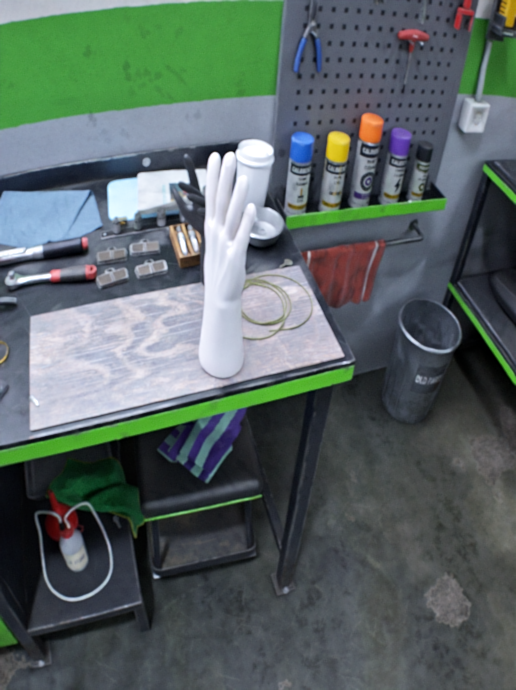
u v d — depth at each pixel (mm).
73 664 1336
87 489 1437
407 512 1782
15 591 1167
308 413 1084
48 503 1433
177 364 896
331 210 1475
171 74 1184
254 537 1518
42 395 820
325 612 1531
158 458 1309
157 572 1426
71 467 1510
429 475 1889
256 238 1101
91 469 1487
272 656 1431
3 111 1072
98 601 1277
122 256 1059
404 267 1892
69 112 1141
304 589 1573
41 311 946
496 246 2021
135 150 1265
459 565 1665
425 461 1928
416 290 1996
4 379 834
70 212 1144
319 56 1253
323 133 1412
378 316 2003
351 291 1741
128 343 915
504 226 1967
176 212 1188
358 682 1402
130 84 1160
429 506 1804
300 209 1445
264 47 1227
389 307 1995
